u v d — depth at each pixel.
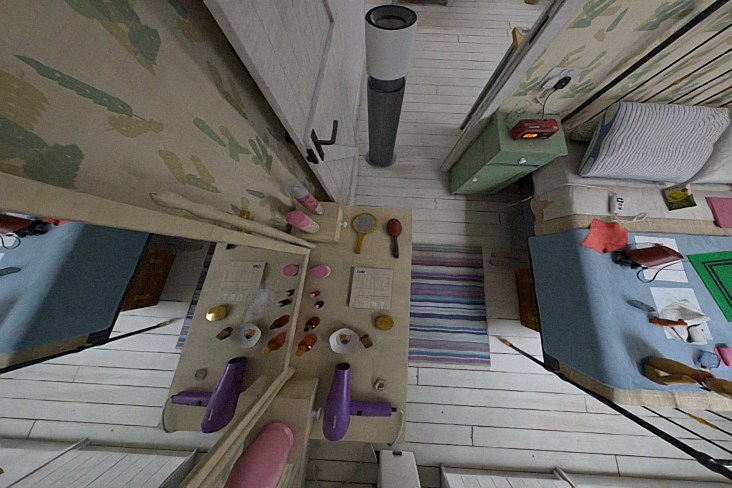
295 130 0.418
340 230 0.686
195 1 0.270
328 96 0.580
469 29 2.142
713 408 0.688
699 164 0.814
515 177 1.185
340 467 1.080
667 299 0.778
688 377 0.607
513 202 1.551
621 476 1.075
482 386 1.191
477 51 2.042
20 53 0.146
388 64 0.810
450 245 1.439
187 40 0.264
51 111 0.162
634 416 0.631
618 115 0.799
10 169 0.146
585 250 0.832
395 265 0.652
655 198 0.907
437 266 1.395
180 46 0.256
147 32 0.220
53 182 0.166
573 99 0.906
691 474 1.078
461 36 2.109
